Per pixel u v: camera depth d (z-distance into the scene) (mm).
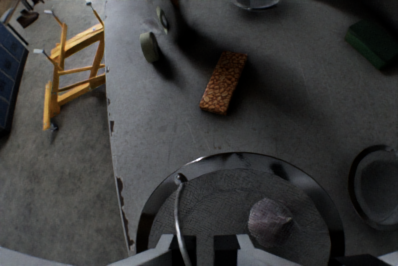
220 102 326
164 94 370
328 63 339
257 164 104
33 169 1493
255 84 346
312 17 390
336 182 263
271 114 320
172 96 365
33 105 1797
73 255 1171
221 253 74
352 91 310
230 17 424
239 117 327
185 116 344
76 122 1589
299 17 395
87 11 2311
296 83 334
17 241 1265
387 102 291
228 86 335
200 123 335
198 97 355
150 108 363
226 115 332
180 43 415
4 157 1619
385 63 296
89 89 1618
